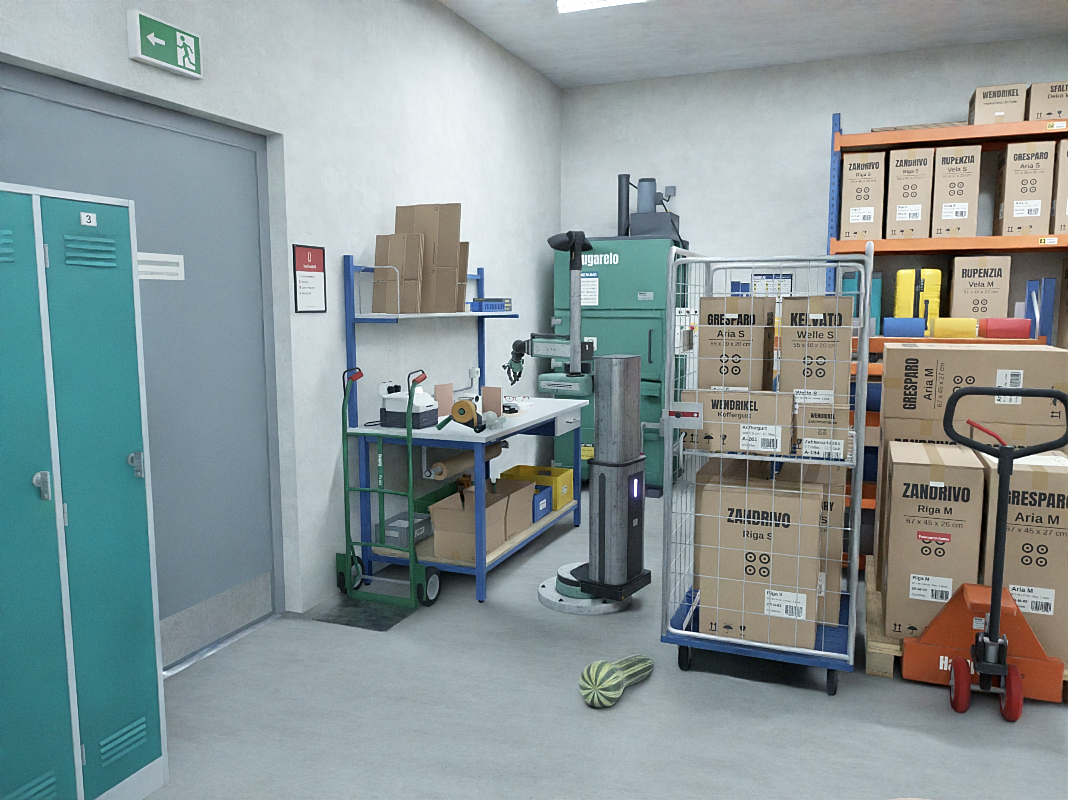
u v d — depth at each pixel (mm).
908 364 3655
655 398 6126
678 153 6556
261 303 3706
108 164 2928
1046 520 3019
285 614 3895
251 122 3450
